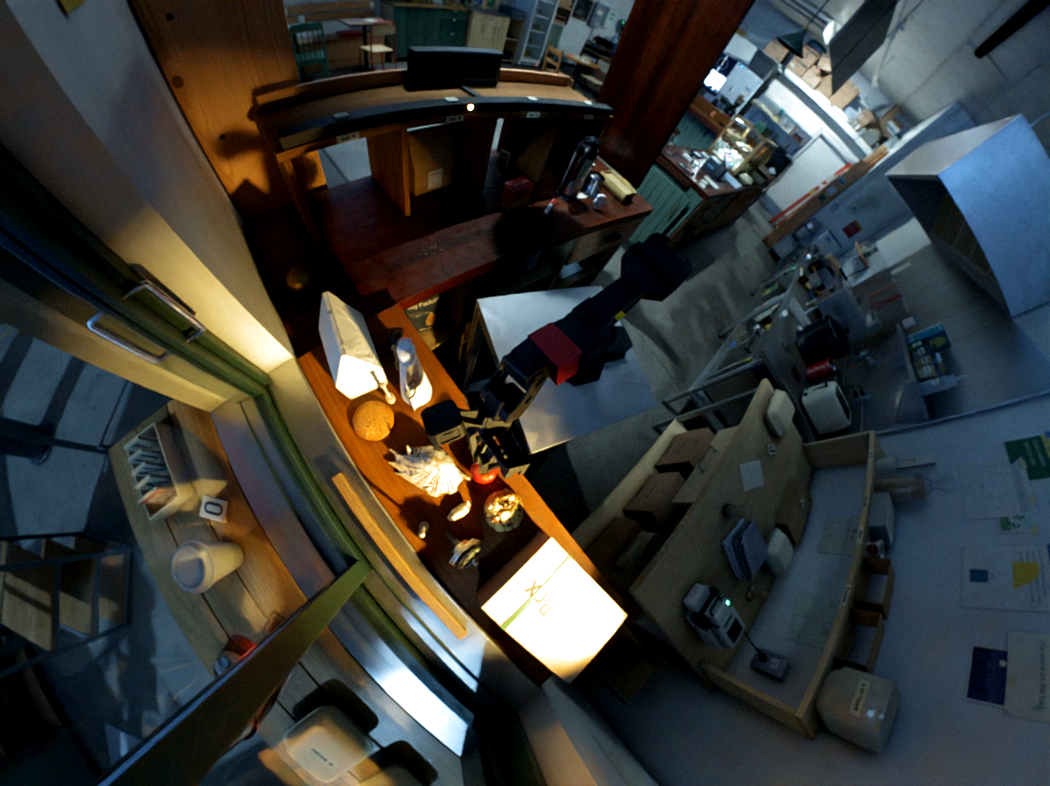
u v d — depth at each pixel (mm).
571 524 1579
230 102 394
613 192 1170
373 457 569
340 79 488
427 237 816
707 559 756
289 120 447
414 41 2811
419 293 751
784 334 1338
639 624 1117
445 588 529
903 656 287
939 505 443
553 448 1693
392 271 748
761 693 432
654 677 811
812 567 721
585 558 619
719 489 847
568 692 697
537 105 685
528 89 775
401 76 574
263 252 657
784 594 731
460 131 785
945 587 299
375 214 797
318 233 723
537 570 507
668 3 529
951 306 766
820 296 1483
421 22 2571
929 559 383
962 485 398
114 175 116
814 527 842
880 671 309
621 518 1332
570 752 313
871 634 396
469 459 623
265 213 734
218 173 518
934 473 515
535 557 514
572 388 790
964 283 722
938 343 713
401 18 2385
